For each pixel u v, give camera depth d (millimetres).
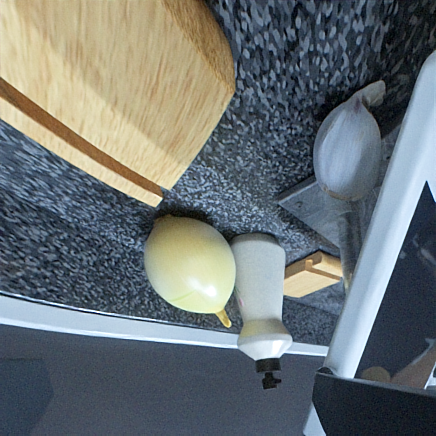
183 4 179
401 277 214
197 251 295
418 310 271
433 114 170
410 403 66
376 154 219
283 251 382
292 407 641
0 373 69
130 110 207
